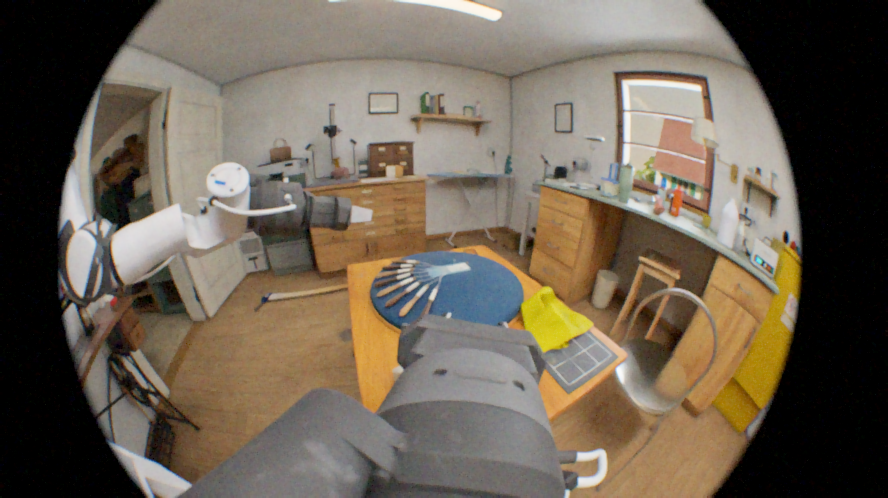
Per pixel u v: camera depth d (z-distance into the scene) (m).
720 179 0.587
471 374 0.084
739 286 0.318
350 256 2.066
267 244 1.957
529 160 2.634
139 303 1.124
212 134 1.337
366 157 2.399
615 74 1.199
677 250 1.085
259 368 1.065
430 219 2.946
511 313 0.511
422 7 1.024
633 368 0.560
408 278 0.619
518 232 3.119
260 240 2.099
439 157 2.669
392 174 1.959
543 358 0.154
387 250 2.167
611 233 1.550
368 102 2.152
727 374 0.291
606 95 1.363
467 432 0.054
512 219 3.202
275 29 0.895
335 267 2.055
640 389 0.469
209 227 0.252
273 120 1.862
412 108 2.331
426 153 2.600
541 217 1.755
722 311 0.424
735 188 0.462
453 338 0.159
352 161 2.365
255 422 0.735
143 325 0.984
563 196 1.492
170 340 1.003
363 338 0.478
